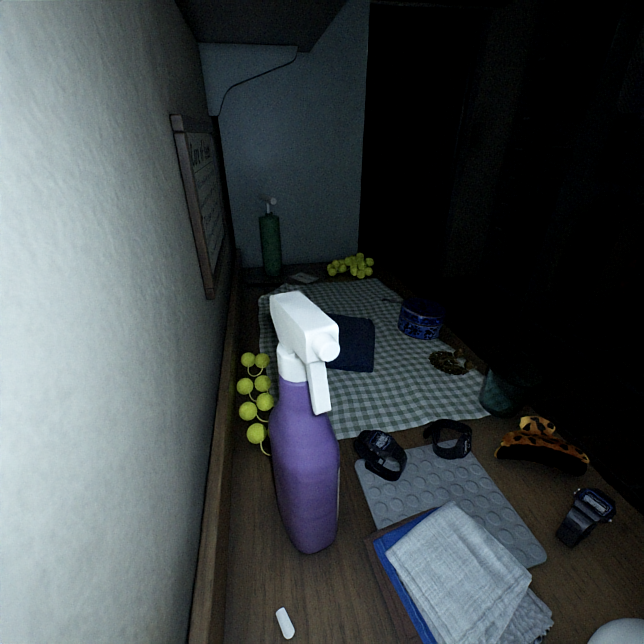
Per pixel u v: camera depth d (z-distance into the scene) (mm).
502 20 2383
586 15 2429
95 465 183
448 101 4212
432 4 2264
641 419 1689
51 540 143
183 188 477
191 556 341
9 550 122
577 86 2555
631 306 1865
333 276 1076
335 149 1027
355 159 1052
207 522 328
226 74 824
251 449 488
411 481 437
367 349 662
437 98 4448
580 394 1853
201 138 636
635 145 2086
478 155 2825
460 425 501
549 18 2395
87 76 219
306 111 964
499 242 3236
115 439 208
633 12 1721
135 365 249
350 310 866
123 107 277
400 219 5025
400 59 5199
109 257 224
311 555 365
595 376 1990
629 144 2076
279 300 265
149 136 341
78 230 189
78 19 214
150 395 273
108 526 190
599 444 1556
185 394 379
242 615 319
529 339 2348
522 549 365
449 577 327
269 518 400
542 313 2553
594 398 1825
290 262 1181
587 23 2434
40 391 146
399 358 680
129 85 297
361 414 545
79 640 155
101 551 180
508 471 453
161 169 373
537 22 2405
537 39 2446
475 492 423
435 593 317
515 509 407
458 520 371
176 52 525
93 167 215
